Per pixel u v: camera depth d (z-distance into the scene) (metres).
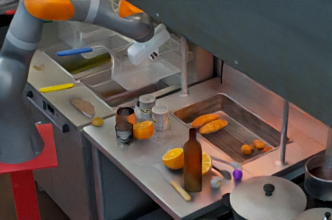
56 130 3.737
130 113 3.406
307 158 3.207
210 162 3.085
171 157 3.111
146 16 3.026
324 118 1.442
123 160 3.224
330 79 1.391
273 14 1.468
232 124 3.604
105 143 3.334
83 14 2.948
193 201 2.980
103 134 3.394
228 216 2.883
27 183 3.399
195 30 1.722
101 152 3.612
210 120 3.569
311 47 1.406
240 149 3.429
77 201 3.823
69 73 3.870
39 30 3.000
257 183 2.806
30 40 2.981
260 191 2.758
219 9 1.615
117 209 3.848
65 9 2.888
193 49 3.696
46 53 4.105
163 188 3.055
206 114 3.659
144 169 3.166
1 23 5.984
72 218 3.978
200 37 1.714
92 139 3.383
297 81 1.474
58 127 3.700
